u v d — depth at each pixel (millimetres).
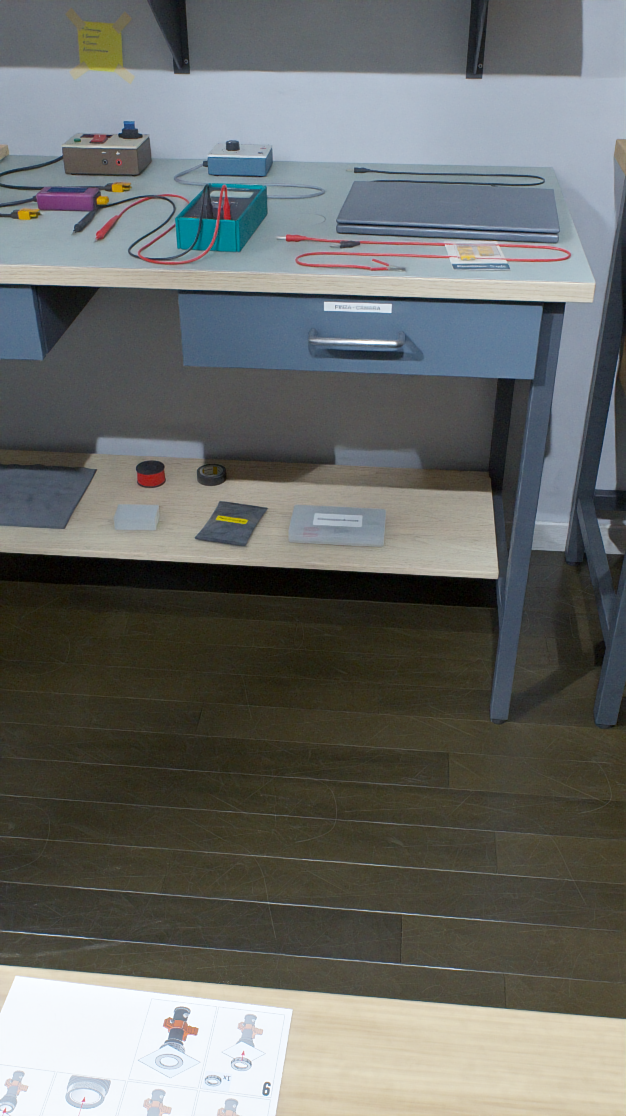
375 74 1758
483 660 1943
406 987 1381
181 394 2132
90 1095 494
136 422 2179
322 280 1353
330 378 2080
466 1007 532
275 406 2127
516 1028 522
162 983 543
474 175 1760
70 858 1559
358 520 1923
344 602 2094
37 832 1601
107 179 1742
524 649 1970
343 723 1802
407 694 1864
